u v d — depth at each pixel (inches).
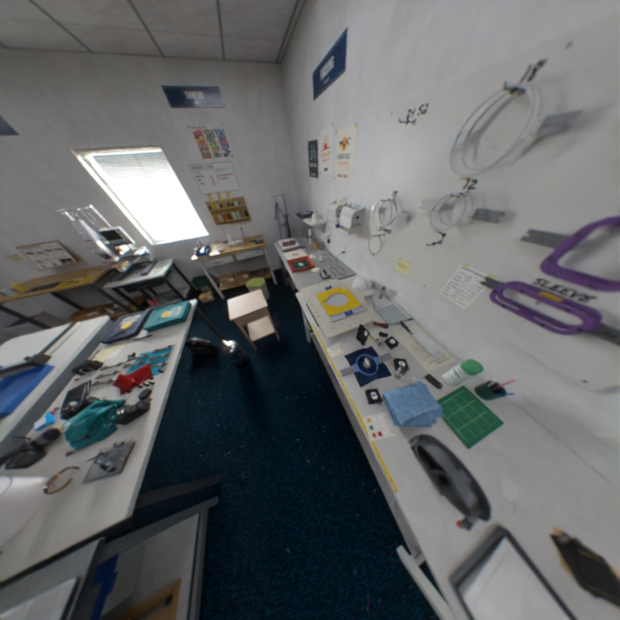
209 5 43.41
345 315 43.16
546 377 23.28
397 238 39.98
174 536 35.79
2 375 40.57
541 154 17.95
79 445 29.31
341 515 40.67
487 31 19.02
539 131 17.11
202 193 88.59
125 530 40.55
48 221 75.20
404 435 25.80
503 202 21.70
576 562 16.77
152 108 65.90
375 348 38.10
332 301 47.97
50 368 40.43
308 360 73.90
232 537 39.47
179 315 54.16
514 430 25.23
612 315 16.96
